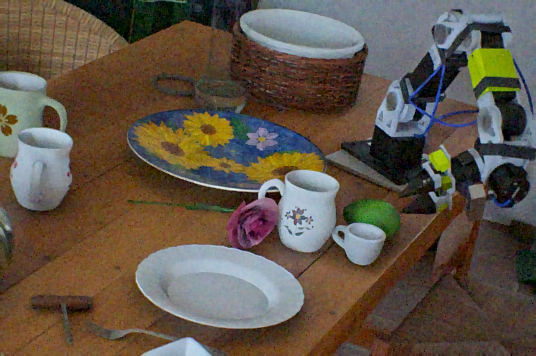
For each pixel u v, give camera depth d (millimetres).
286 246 2251
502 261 4195
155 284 2016
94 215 2242
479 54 2324
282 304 2023
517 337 2793
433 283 3020
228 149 2555
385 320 3728
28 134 2236
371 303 2408
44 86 2410
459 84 4357
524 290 4036
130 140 2441
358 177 2571
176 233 2231
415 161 2613
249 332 1977
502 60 2339
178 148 2511
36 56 3234
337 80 2841
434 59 2455
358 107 2924
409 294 3893
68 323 1896
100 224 2216
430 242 2709
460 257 3067
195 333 1949
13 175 2206
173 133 2546
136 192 2350
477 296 2931
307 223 2207
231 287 2082
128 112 2682
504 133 2301
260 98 2852
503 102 2317
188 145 2535
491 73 2319
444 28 2401
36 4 3201
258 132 2605
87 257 2105
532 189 4388
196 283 2075
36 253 2090
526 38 4240
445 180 2315
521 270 4154
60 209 2242
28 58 3229
